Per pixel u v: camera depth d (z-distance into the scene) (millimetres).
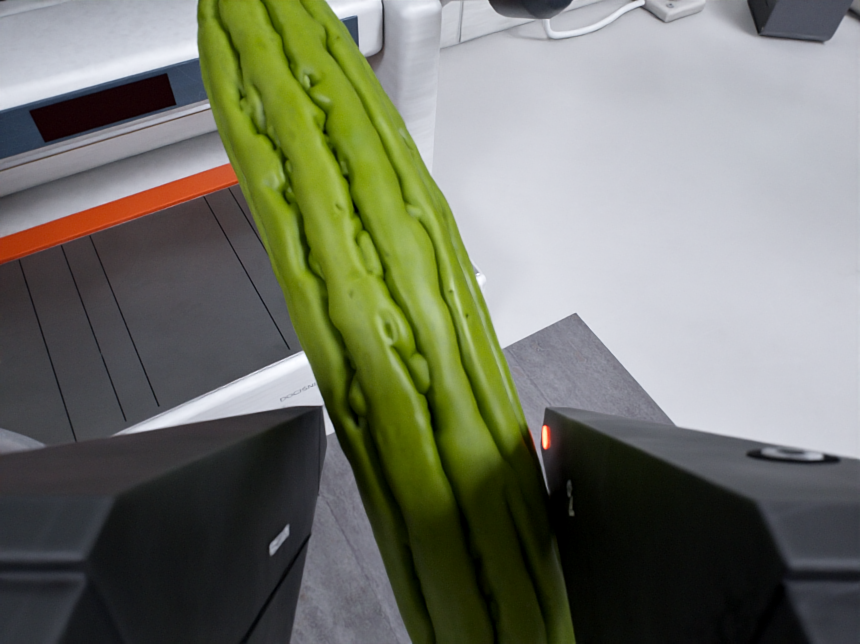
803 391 469
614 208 571
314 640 361
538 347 481
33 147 351
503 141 618
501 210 564
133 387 364
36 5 377
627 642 77
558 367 471
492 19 708
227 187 460
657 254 541
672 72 696
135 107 364
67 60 346
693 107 661
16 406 355
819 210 580
